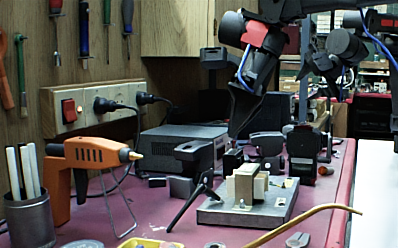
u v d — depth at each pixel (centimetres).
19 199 47.5
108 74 87.7
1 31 53.2
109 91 83.7
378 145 140.7
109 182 81.9
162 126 100.0
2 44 54.1
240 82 60.1
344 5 63.0
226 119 121.9
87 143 53.6
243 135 134.9
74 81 75.8
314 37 191.0
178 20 97.9
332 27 256.6
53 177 55.8
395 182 96.3
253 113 69.0
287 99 130.3
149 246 53.1
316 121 218.8
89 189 76.5
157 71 111.2
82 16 73.9
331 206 31.7
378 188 91.0
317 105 232.7
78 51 76.0
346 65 93.1
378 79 568.9
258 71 64.7
